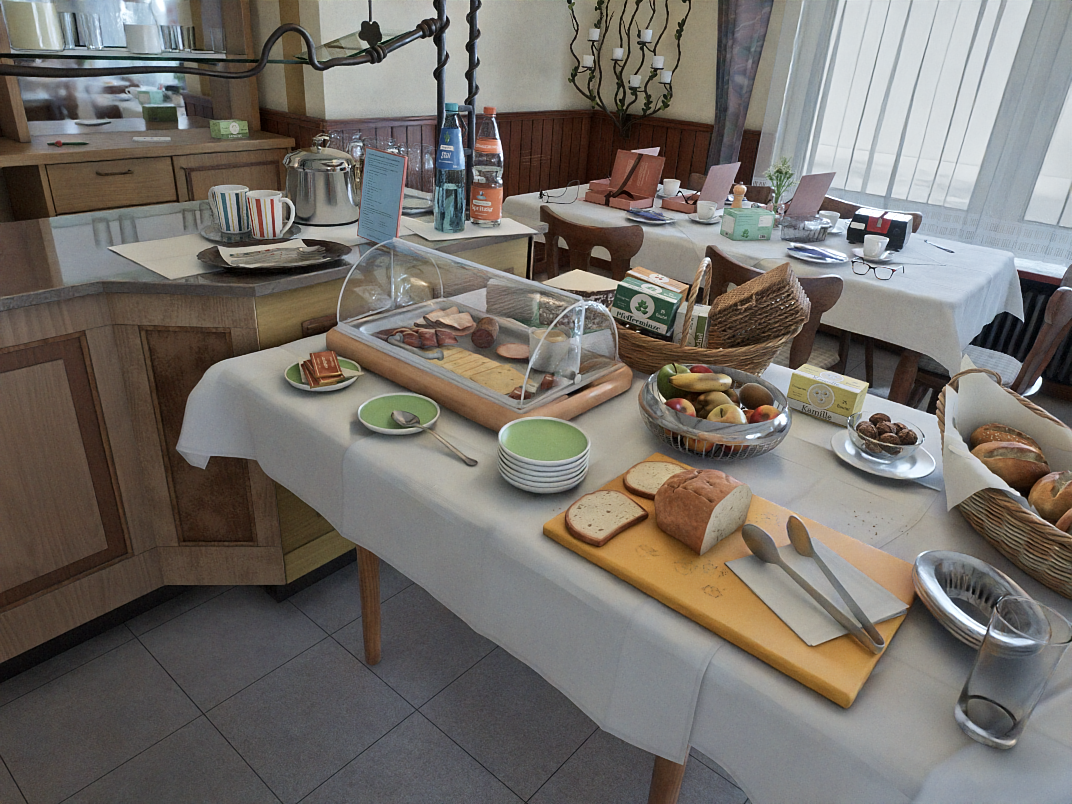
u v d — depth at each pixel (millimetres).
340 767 1532
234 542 1806
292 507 1812
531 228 2101
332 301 1700
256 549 1817
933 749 762
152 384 1608
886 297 2300
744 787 871
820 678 813
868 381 3445
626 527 1038
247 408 1440
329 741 1586
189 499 1748
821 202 3146
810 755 795
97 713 1614
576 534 1011
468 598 1123
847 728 781
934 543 1090
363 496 1237
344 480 1253
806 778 802
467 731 1630
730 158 4025
